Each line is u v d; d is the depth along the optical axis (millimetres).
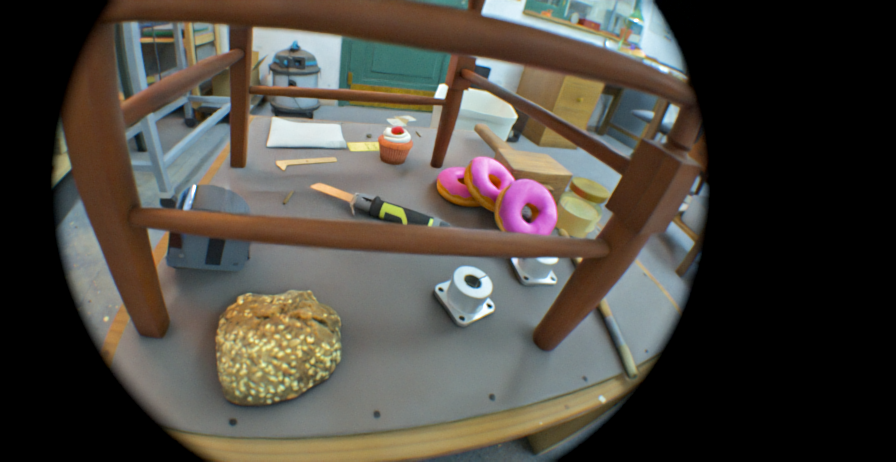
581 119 2147
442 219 457
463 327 295
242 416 198
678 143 160
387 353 262
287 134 648
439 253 191
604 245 207
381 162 603
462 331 291
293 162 549
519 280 360
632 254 197
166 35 1551
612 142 2707
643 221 179
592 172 1924
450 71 521
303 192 472
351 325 283
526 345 282
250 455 178
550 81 2089
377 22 118
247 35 398
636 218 185
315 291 312
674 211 177
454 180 494
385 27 119
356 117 2238
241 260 309
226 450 177
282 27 121
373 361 254
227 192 297
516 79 2519
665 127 1719
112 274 186
